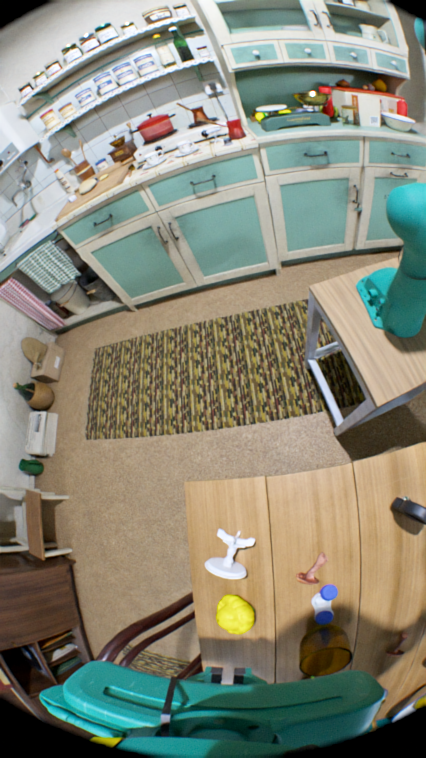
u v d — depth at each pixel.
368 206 0.977
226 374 1.274
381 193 0.894
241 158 0.761
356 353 0.541
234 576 0.257
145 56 0.438
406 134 0.544
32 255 1.017
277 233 1.189
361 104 0.517
